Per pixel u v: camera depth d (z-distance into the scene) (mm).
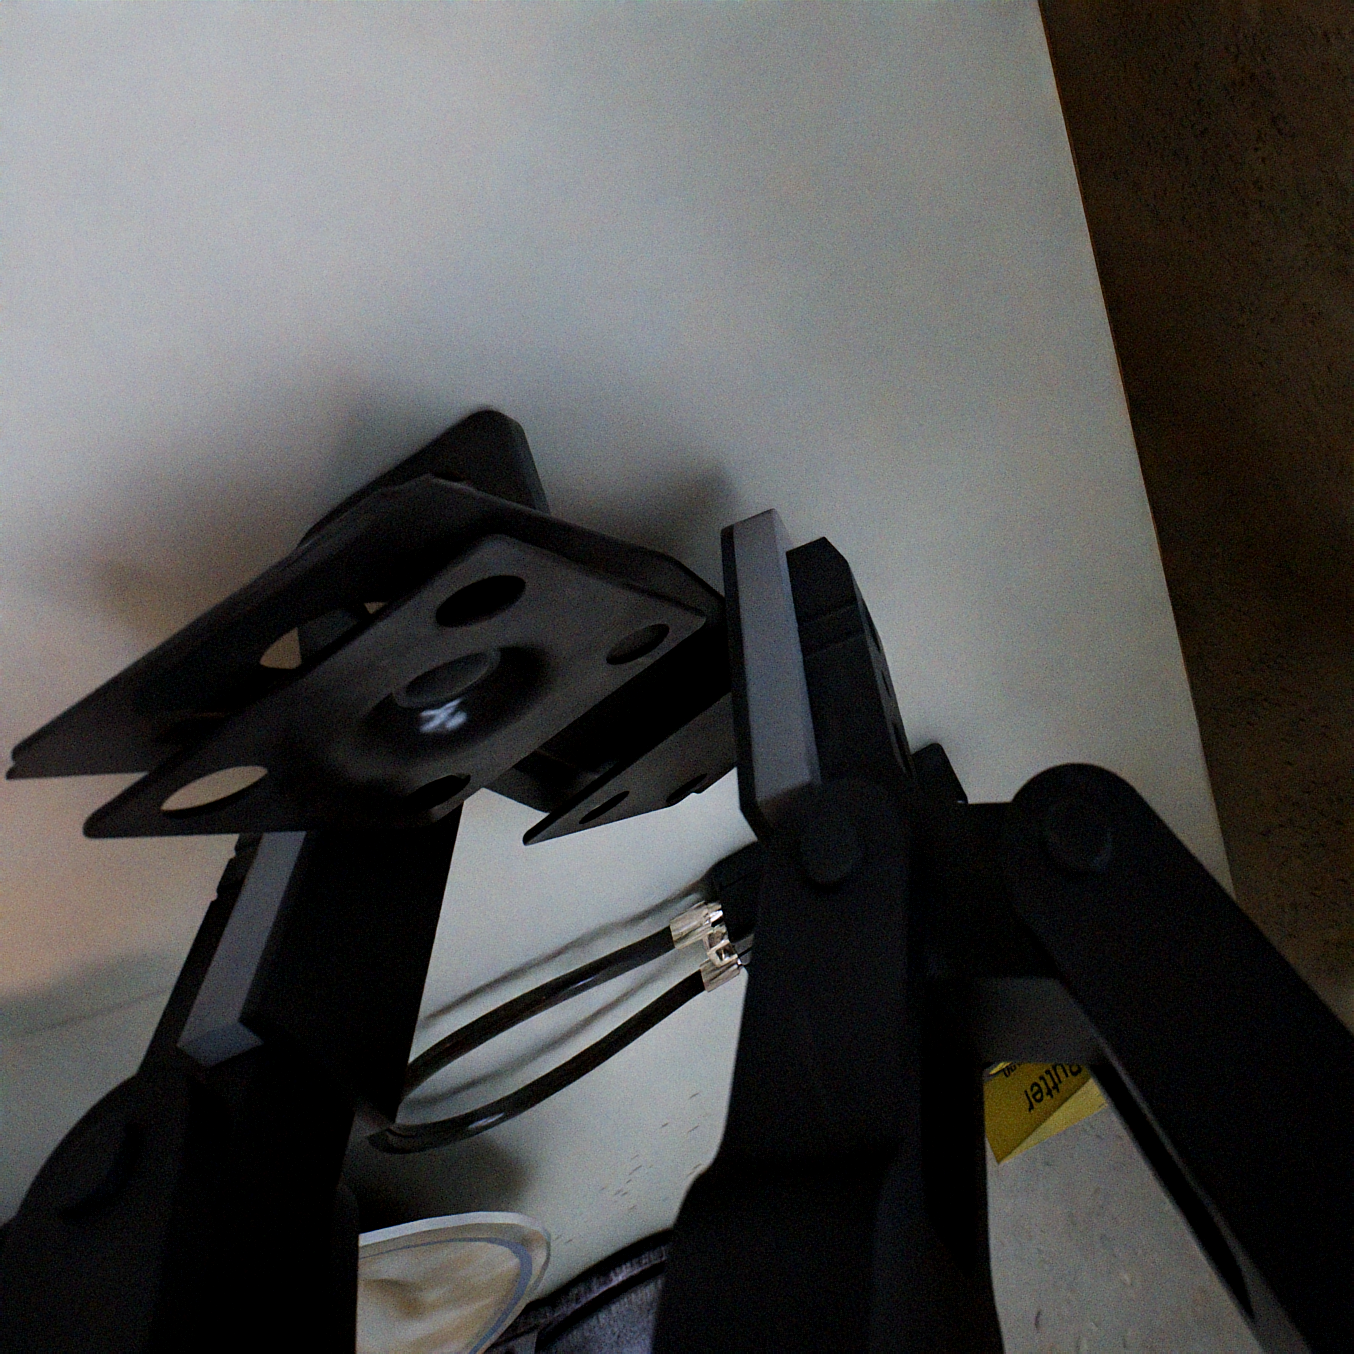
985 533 165
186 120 74
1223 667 584
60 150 71
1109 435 166
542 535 83
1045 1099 326
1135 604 212
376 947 88
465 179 87
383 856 93
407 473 99
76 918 116
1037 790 70
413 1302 205
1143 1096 53
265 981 75
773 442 126
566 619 85
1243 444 573
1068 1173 449
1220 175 420
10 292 75
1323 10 301
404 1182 202
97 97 71
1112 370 156
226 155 77
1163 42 403
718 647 116
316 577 69
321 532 67
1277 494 566
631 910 181
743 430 122
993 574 174
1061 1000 65
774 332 115
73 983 122
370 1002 85
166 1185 63
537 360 102
